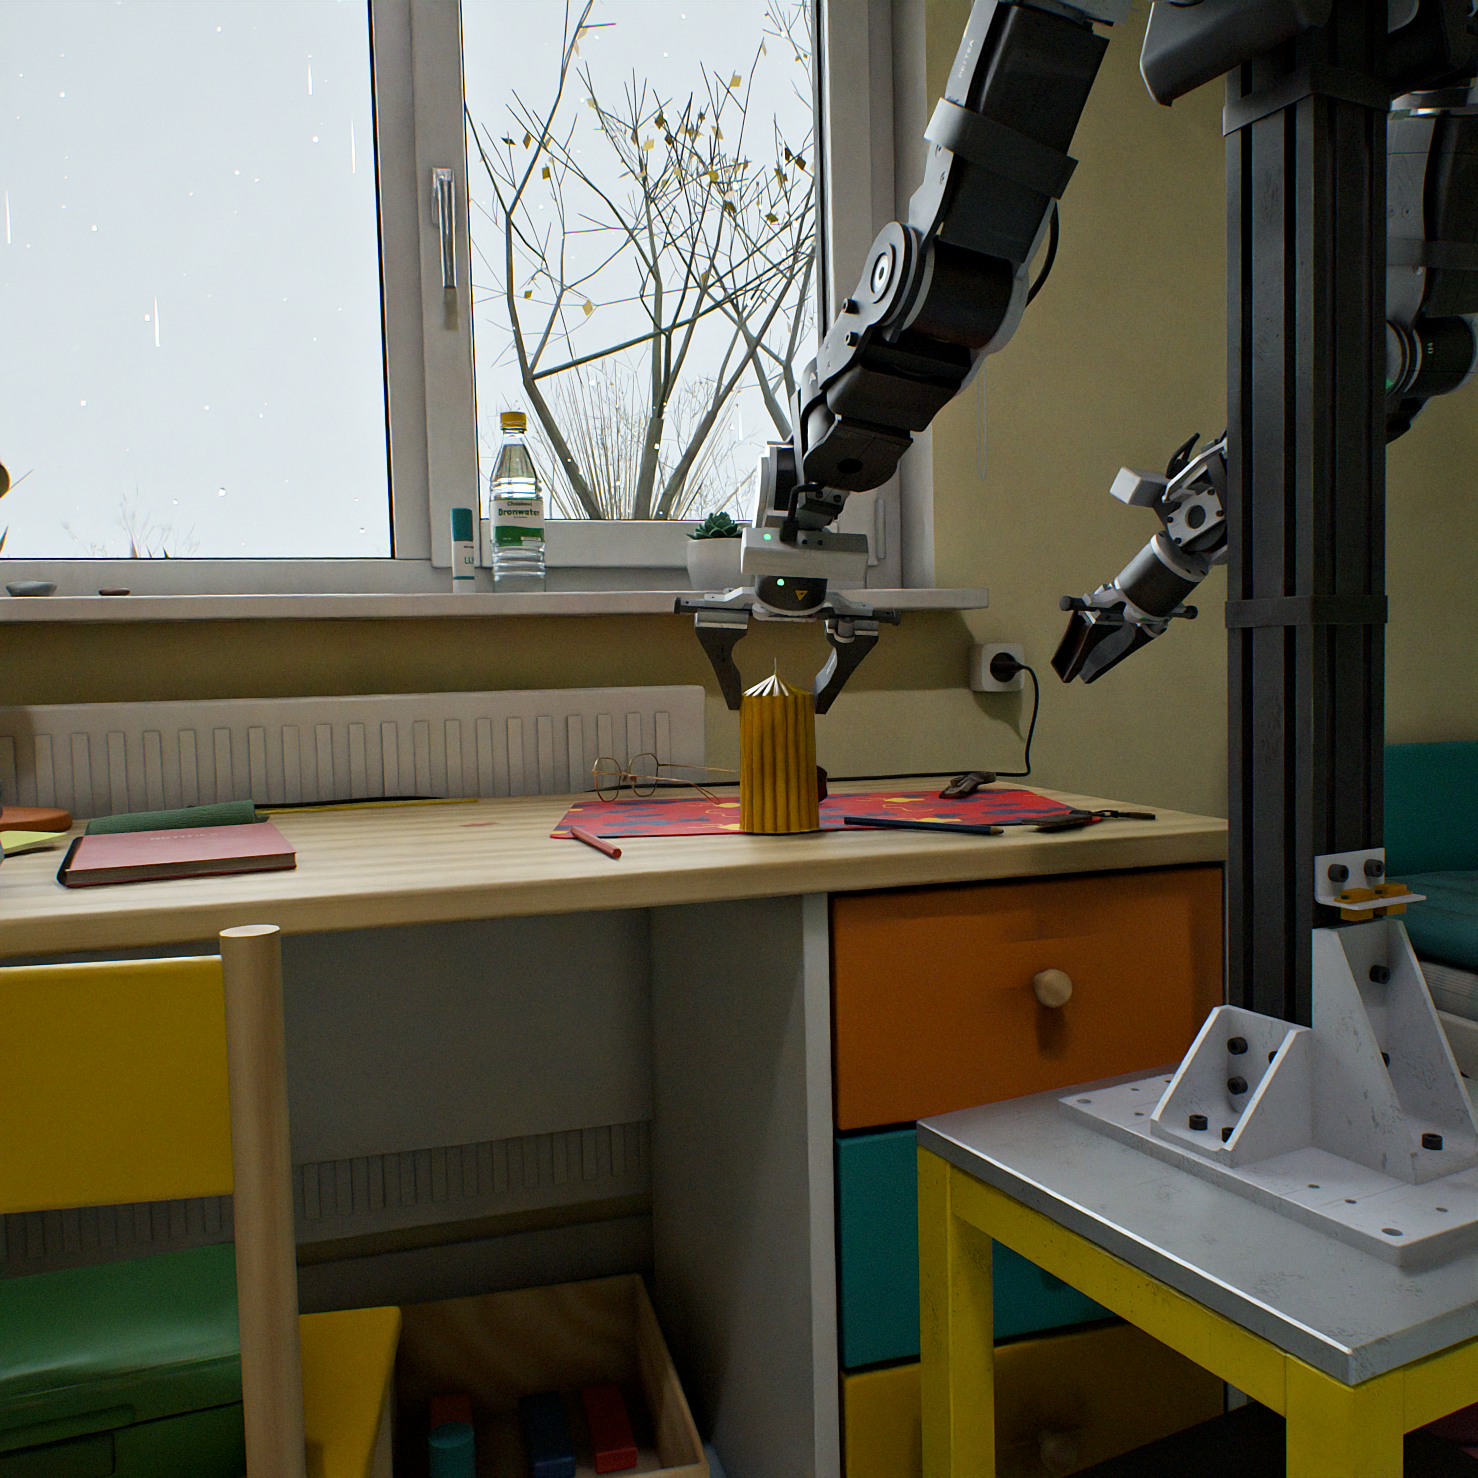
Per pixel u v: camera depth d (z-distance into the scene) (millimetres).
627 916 1436
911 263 730
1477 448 1953
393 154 1579
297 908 810
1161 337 1787
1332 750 728
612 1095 1442
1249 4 674
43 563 1492
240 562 1553
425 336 1581
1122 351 1770
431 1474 1131
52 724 1310
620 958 1436
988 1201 756
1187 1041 1026
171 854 934
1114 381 1769
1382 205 724
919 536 1746
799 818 1044
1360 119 713
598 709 1470
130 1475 627
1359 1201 657
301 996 1341
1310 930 724
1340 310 712
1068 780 1780
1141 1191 700
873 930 943
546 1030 1417
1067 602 1094
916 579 1761
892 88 1761
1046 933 984
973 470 1715
